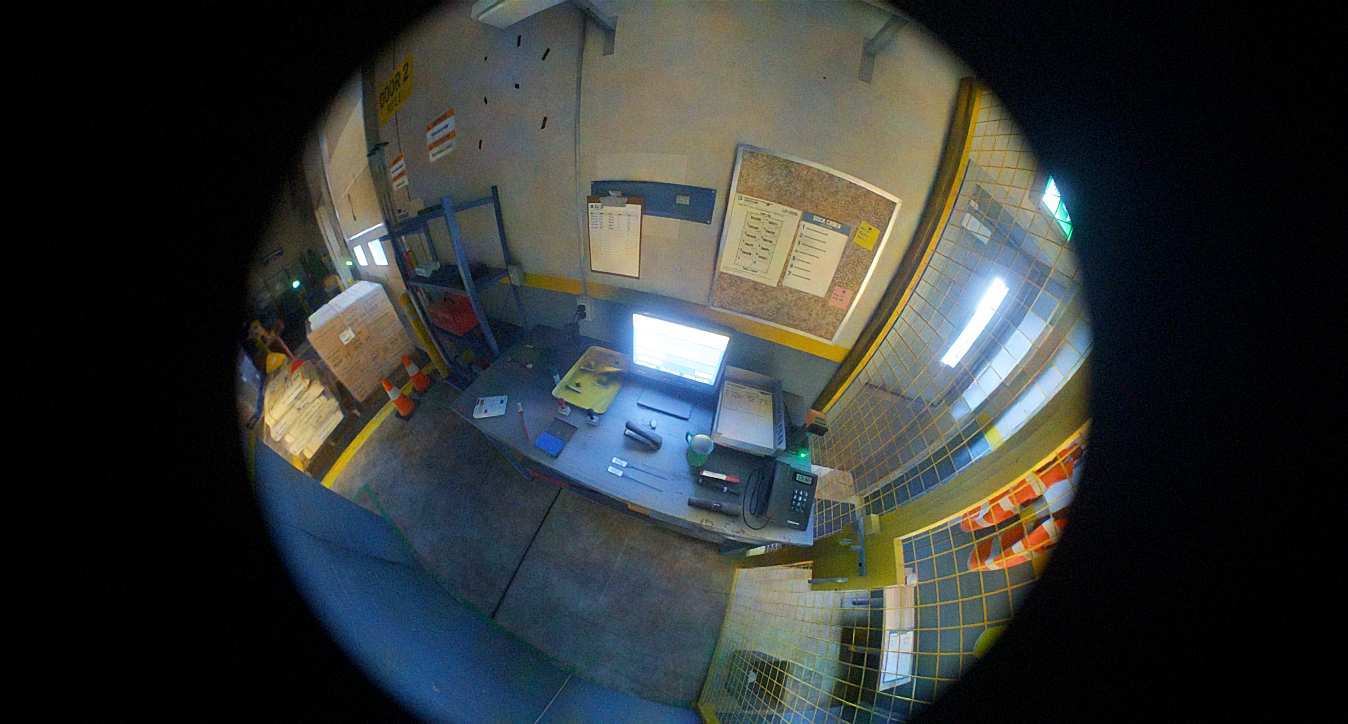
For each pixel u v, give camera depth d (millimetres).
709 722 358
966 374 763
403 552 765
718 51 318
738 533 610
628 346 1205
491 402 843
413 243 1168
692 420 915
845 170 451
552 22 257
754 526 625
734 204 633
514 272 1041
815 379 977
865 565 362
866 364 826
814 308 765
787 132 443
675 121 509
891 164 371
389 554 622
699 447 819
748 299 836
